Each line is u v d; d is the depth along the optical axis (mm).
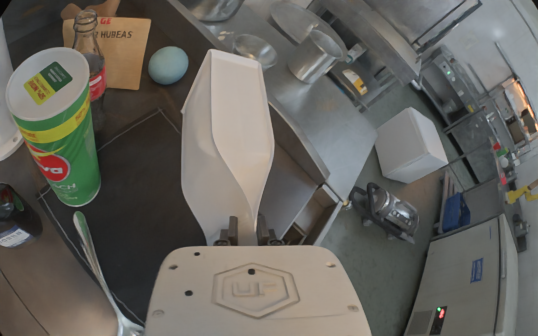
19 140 209
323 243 1496
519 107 2889
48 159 142
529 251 1397
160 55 318
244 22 548
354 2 1225
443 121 4042
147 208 288
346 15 1154
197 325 84
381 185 2035
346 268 1507
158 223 288
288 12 928
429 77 3810
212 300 100
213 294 104
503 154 2103
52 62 119
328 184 463
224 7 458
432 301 1469
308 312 95
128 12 387
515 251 1394
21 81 101
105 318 209
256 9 1183
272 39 570
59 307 183
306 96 534
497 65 2831
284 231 374
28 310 157
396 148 1975
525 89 2469
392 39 1212
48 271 192
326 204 474
